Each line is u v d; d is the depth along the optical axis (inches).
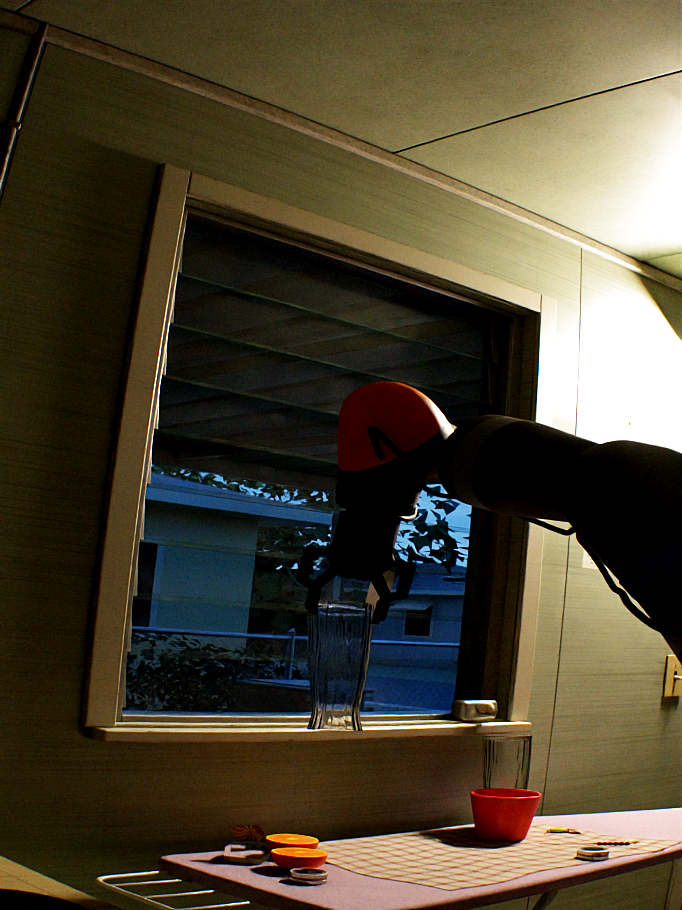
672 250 94.29
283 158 72.53
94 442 61.35
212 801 63.26
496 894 53.28
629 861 61.53
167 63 65.96
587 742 86.78
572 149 75.46
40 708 57.07
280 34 61.72
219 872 54.44
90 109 63.09
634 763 90.88
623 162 76.86
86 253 62.18
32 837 55.35
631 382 95.44
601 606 89.40
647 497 42.94
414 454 57.30
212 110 69.06
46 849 55.74
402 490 57.25
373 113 72.09
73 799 57.40
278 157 72.26
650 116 68.99
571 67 63.35
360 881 54.41
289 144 73.01
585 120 70.61
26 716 56.46
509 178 81.66
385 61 64.52
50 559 58.74
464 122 72.53
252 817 64.95
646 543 42.47
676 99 66.11
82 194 62.32
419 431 57.32
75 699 58.52
